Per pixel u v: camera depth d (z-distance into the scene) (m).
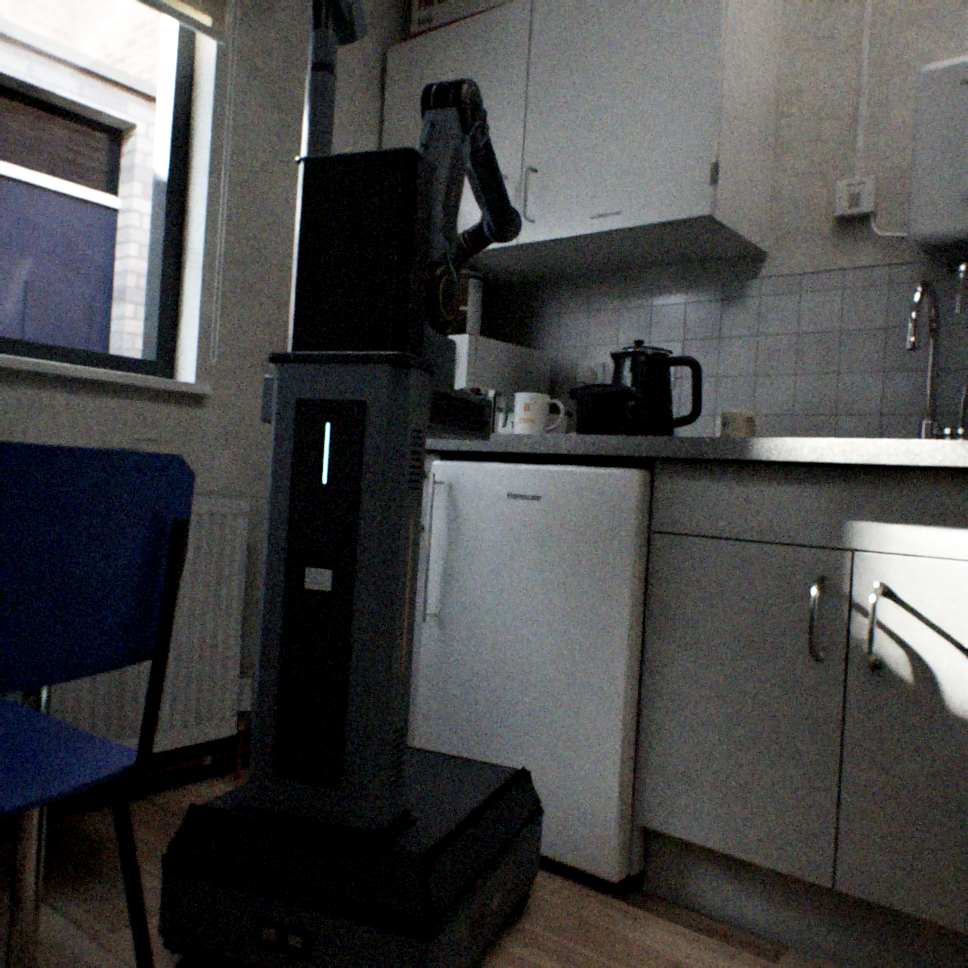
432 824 1.355
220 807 1.372
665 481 1.673
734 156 1.979
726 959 1.491
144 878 1.653
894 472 1.417
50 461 0.774
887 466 1.460
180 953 1.408
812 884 1.531
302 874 1.271
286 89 2.310
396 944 1.200
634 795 1.685
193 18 2.057
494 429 2.003
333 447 1.301
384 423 1.273
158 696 0.924
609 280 2.448
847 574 1.455
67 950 1.397
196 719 2.069
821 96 2.098
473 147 1.714
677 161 1.953
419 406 1.318
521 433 1.914
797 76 2.137
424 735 1.978
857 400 2.004
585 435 1.744
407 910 1.202
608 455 1.719
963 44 1.908
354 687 1.278
